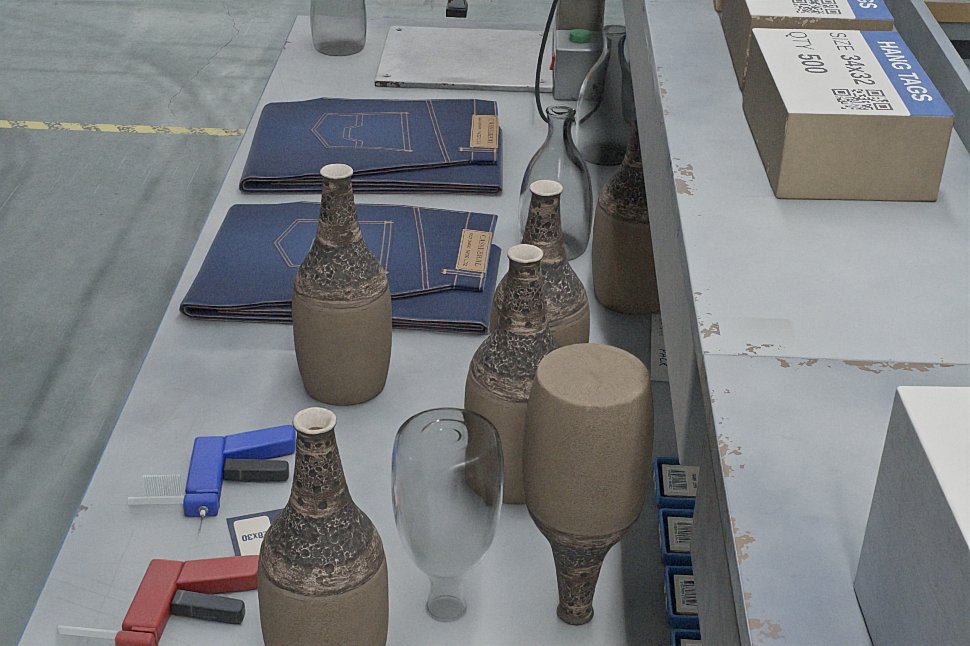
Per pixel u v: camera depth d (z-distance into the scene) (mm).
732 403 818
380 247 1820
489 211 1983
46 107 4206
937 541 569
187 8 4953
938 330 891
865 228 1005
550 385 1146
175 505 1425
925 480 584
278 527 1146
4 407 2917
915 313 908
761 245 980
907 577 606
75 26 4780
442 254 1815
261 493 1445
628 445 1146
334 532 1127
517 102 2311
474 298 1747
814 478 760
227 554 1365
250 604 1308
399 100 2230
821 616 671
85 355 3087
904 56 1100
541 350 1364
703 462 839
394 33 2531
